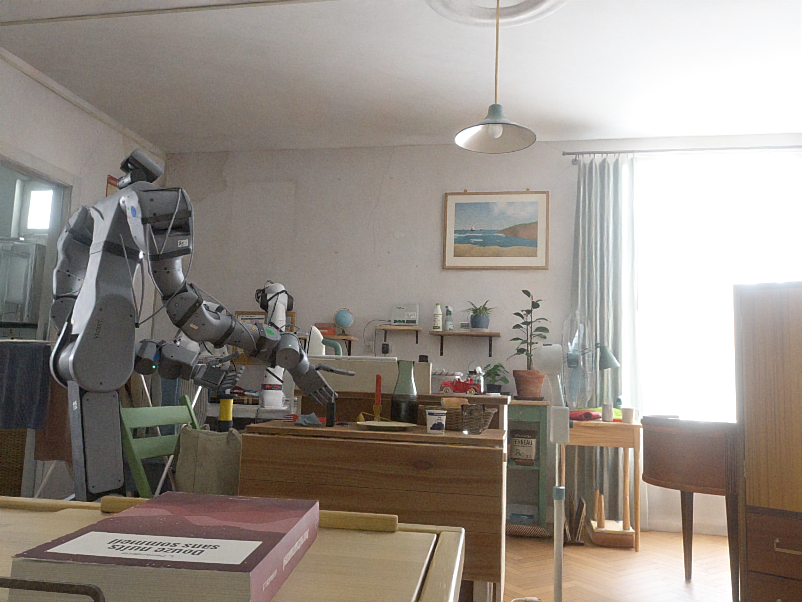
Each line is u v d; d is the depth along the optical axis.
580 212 4.366
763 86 3.707
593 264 4.304
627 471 4.031
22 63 3.721
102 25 3.315
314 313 4.818
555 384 2.513
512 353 4.514
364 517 0.492
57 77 3.928
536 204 4.597
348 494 1.930
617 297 4.257
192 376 2.157
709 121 4.214
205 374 2.166
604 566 3.303
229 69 3.742
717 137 4.438
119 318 1.747
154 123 4.601
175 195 1.714
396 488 1.906
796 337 1.816
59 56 3.662
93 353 1.696
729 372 4.269
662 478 2.795
